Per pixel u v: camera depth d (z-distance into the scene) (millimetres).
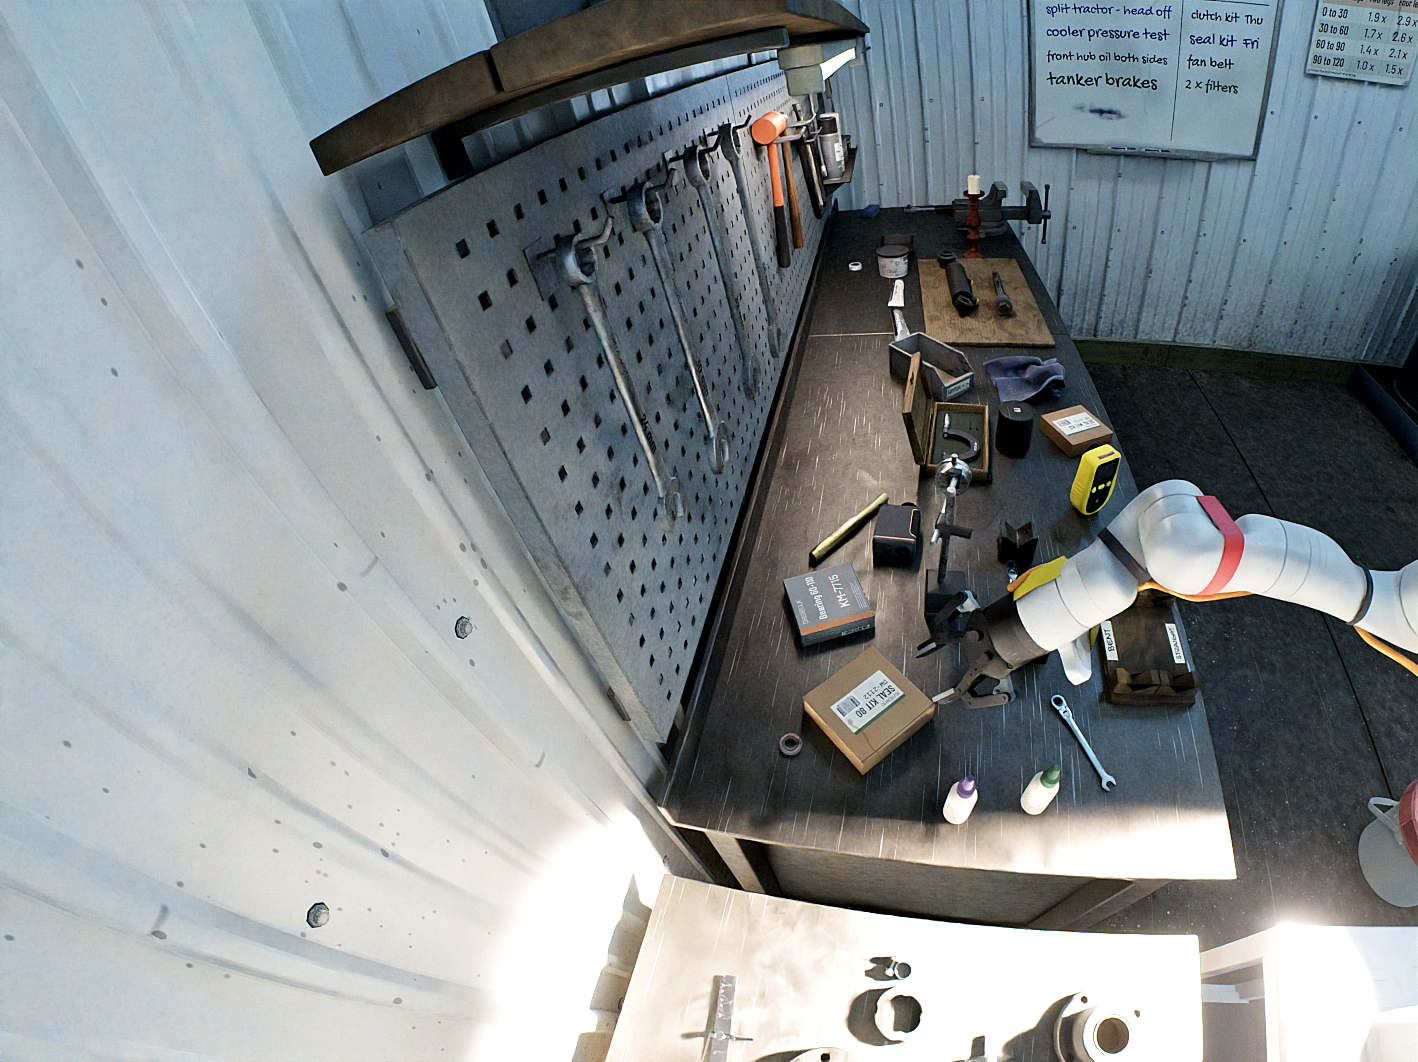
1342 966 414
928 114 2101
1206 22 1374
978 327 1399
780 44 247
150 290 191
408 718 384
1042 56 1740
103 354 184
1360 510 1620
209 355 221
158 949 199
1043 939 551
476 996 421
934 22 1804
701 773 779
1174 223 2025
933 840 639
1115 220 2124
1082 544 875
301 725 300
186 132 196
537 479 426
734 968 625
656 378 618
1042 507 951
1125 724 659
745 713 828
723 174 806
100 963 170
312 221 279
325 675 318
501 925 473
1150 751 623
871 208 2242
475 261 339
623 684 600
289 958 257
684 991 616
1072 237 2276
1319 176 1570
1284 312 2052
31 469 160
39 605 165
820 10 260
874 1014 550
